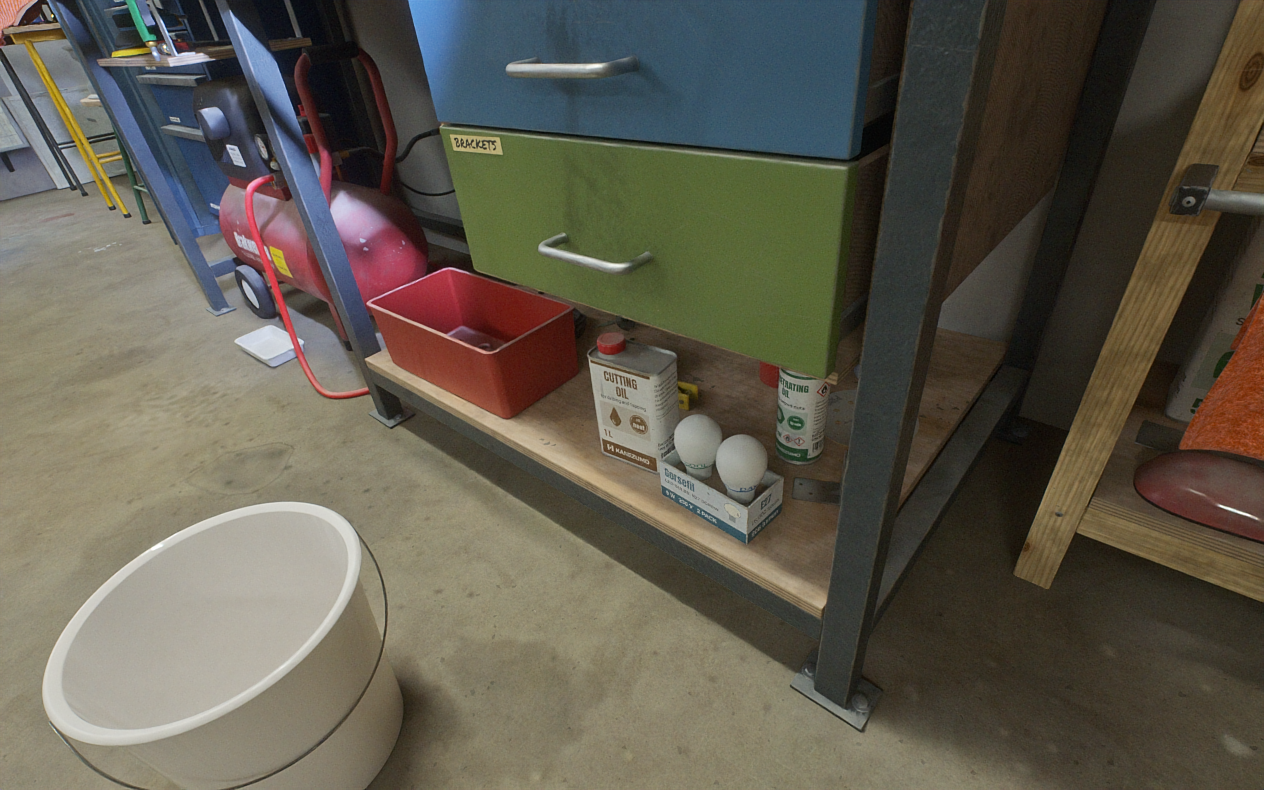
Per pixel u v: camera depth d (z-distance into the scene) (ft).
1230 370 1.715
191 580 2.329
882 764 2.218
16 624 3.133
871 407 1.628
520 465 3.226
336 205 4.519
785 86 1.331
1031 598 2.710
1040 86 2.044
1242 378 1.726
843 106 1.273
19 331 6.310
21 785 2.451
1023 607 2.678
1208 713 2.256
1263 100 1.622
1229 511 2.196
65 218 10.067
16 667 2.917
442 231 6.561
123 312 6.468
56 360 5.658
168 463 4.160
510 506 3.501
